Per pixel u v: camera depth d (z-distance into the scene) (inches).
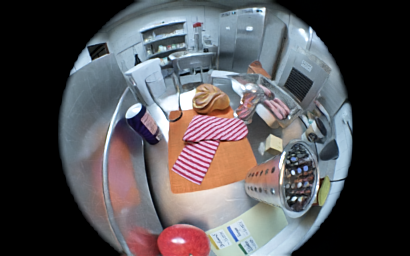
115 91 4.94
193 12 38.53
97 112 2.82
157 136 8.99
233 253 2.92
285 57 39.46
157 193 6.76
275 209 5.18
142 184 5.68
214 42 81.53
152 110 12.87
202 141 9.53
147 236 2.34
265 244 2.81
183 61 37.98
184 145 9.46
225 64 81.80
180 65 39.26
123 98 6.40
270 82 14.17
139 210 3.58
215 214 5.84
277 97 13.99
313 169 2.67
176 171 7.84
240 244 3.56
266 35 28.08
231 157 8.65
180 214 5.79
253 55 46.00
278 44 33.70
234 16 30.24
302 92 10.06
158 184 7.27
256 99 7.83
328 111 14.54
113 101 4.68
